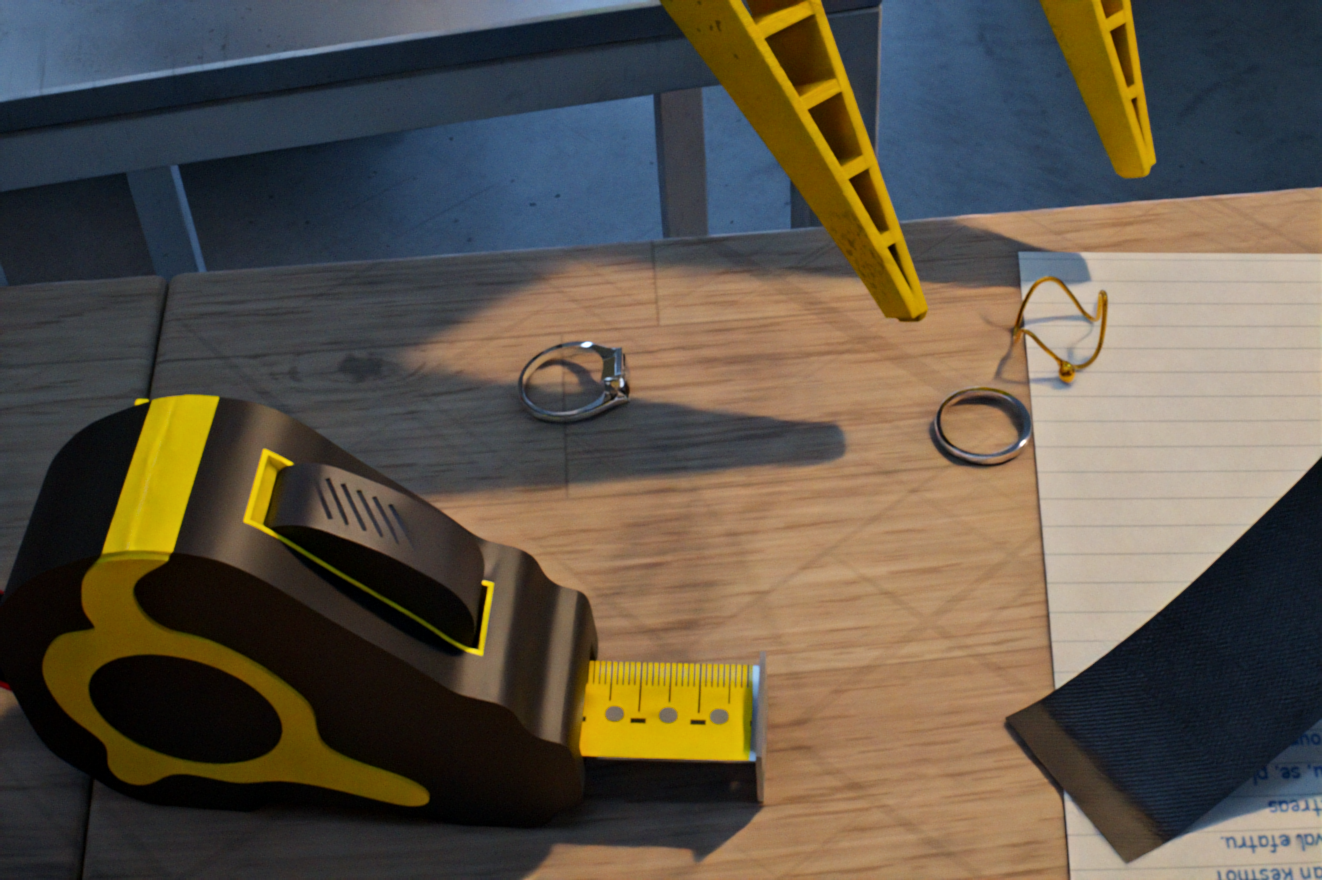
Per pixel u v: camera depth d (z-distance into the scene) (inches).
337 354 15.46
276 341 15.53
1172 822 12.35
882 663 13.38
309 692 11.19
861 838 12.29
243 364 15.32
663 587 13.82
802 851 12.20
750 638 13.50
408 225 68.58
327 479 11.01
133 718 11.41
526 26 26.69
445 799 11.99
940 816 12.44
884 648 13.48
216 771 11.77
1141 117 16.02
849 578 13.95
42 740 11.66
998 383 15.48
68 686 11.17
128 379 15.12
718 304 16.07
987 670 13.36
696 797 12.48
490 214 69.18
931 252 16.63
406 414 14.99
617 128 73.10
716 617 13.63
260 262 66.81
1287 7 80.54
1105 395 15.37
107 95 25.46
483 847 12.10
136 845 11.89
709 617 13.63
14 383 15.02
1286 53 78.07
